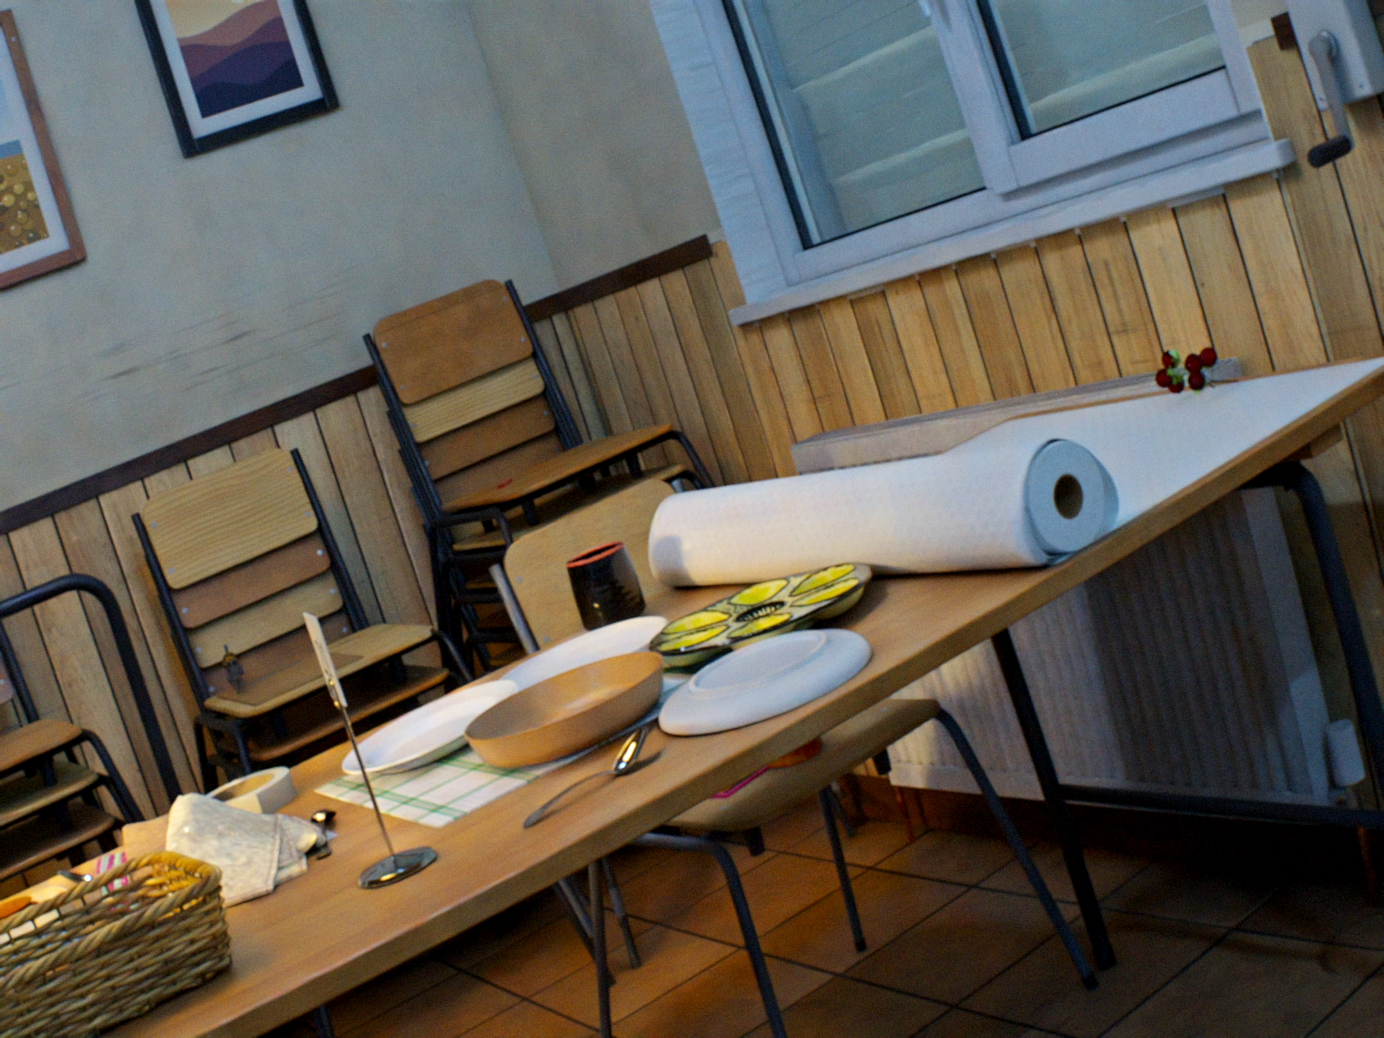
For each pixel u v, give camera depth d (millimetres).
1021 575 1595
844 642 1536
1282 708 2254
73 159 3478
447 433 3618
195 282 3566
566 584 2601
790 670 1500
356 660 3050
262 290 3625
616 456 3380
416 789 1685
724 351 3405
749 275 3288
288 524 3439
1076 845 2403
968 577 1670
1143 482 1754
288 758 3062
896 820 3365
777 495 1971
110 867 1667
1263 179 2139
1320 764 2251
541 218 3877
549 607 2579
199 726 3272
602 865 3156
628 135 3459
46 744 2766
